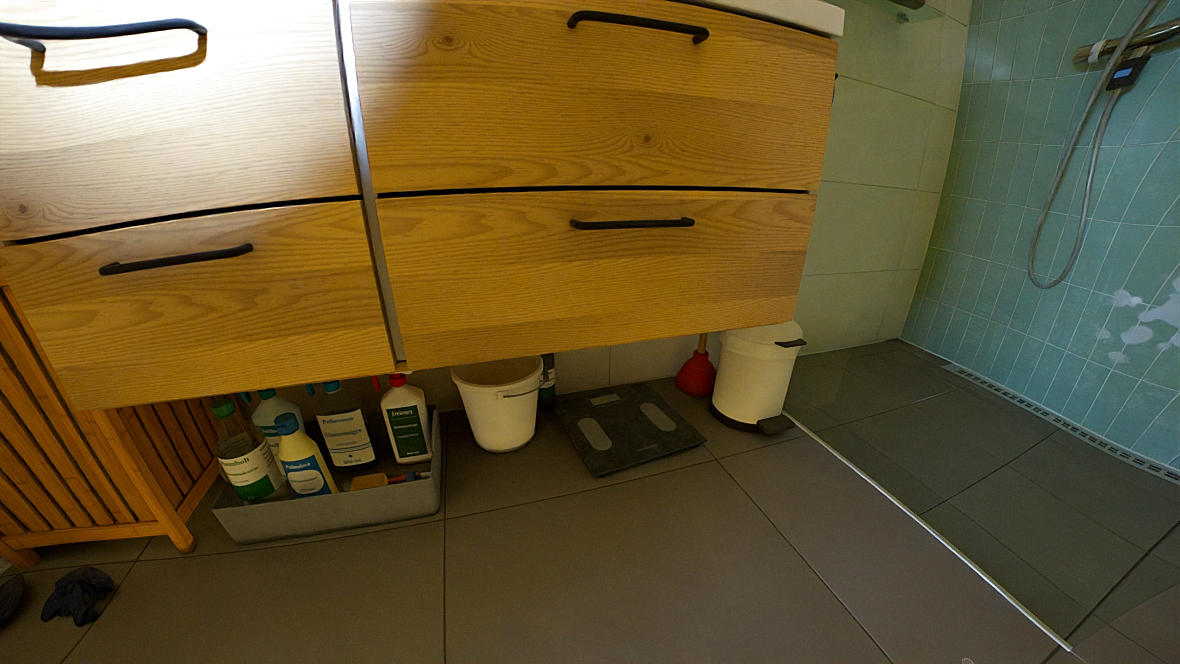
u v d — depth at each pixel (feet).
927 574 1.814
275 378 1.479
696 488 2.550
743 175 1.692
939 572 1.812
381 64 1.163
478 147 1.358
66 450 1.541
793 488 2.505
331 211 1.304
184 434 2.144
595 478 2.654
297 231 1.296
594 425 3.096
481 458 2.849
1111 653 1.266
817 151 1.745
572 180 1.500
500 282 1.590
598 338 1.831
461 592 1.884
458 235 1.467
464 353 1.673
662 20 1.242
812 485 2.520
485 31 1.206
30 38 0.764
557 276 1.648
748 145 1.638
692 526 2.261
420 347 1.606
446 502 2.450
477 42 1.215
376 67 1.163
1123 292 1.106
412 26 1.141
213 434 2.392
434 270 1.495
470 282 1.555
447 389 3.347
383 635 1.657
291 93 1.119
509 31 1.226
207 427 2.339
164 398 1.367
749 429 3.075
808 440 2.971
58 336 1.141
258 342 1.404
